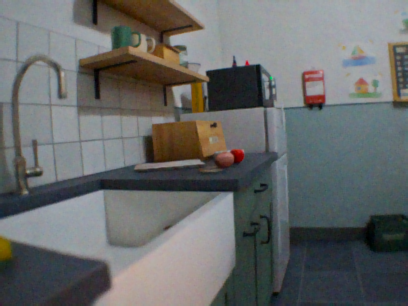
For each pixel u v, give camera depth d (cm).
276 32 254.1
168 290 45.6
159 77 144.9
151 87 155.7
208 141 143.3
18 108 74.5
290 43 250.7
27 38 83.1
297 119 255.1
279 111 181.5
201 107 183.6
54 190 79.4
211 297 63.2
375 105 229.5
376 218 230.3
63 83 65.7
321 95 241.7
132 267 37.1
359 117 235.5
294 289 177.1
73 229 83.0
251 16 260.6
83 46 107.8
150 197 90.4
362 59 229.2
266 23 256.4
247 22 262.6
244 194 102.1
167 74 139.2
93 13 112.1
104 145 119.5
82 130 107.6
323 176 251.1
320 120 247.9
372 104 230.4
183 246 51.5
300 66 249.7
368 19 223.6
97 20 114.3
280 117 184.8
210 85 178.2
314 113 249.3
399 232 205.0
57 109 96.2
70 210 82.5
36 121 87.7
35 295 22.7
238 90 172.1
